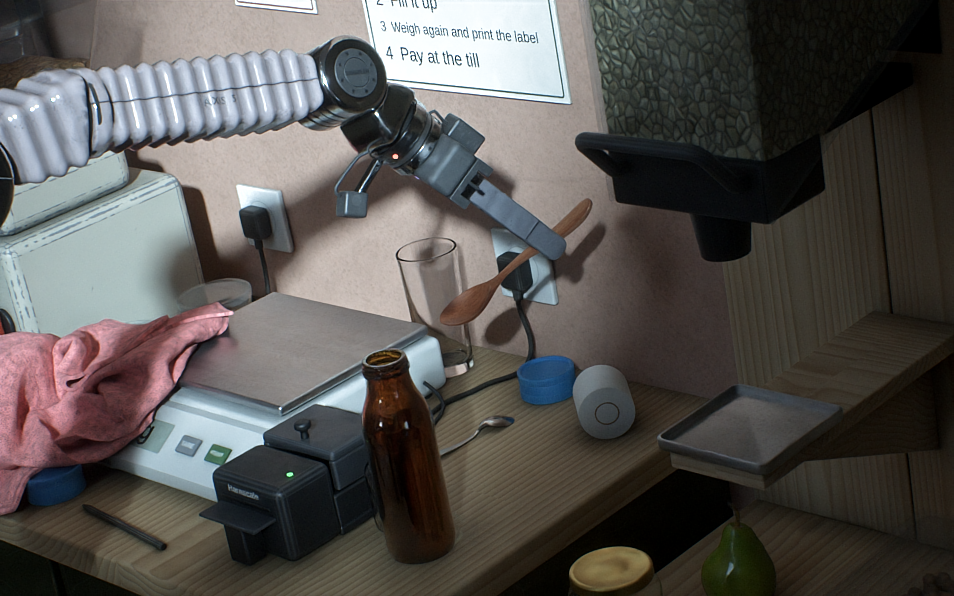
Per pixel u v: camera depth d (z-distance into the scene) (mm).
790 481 2116
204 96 1771
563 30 2121
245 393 2187
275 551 1995
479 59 2218
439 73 2273
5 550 2297
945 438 1949
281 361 2252
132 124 1725
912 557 2003
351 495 2023
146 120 1730
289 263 2625
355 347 2252
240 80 1795
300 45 2434
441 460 2149
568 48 2126
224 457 2134
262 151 2571
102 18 2701
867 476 2038
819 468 2079
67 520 2172
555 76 2147
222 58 1787
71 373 2310
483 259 2353
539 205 2251
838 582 1983
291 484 1968
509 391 2280
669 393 2204
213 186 2676
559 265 2266
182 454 2179
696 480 2163
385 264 2486
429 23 2252
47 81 1695
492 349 2406
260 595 1948
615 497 2044
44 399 2305
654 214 2133
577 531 2009
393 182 2413
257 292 2701
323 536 2003
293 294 2646
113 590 2154
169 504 2165
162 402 2252
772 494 2141
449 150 1883
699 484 2168
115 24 2686
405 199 2410
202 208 2714
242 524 1972
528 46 2158
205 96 1771
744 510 2145
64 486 2211
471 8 2196
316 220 2548
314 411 2094
